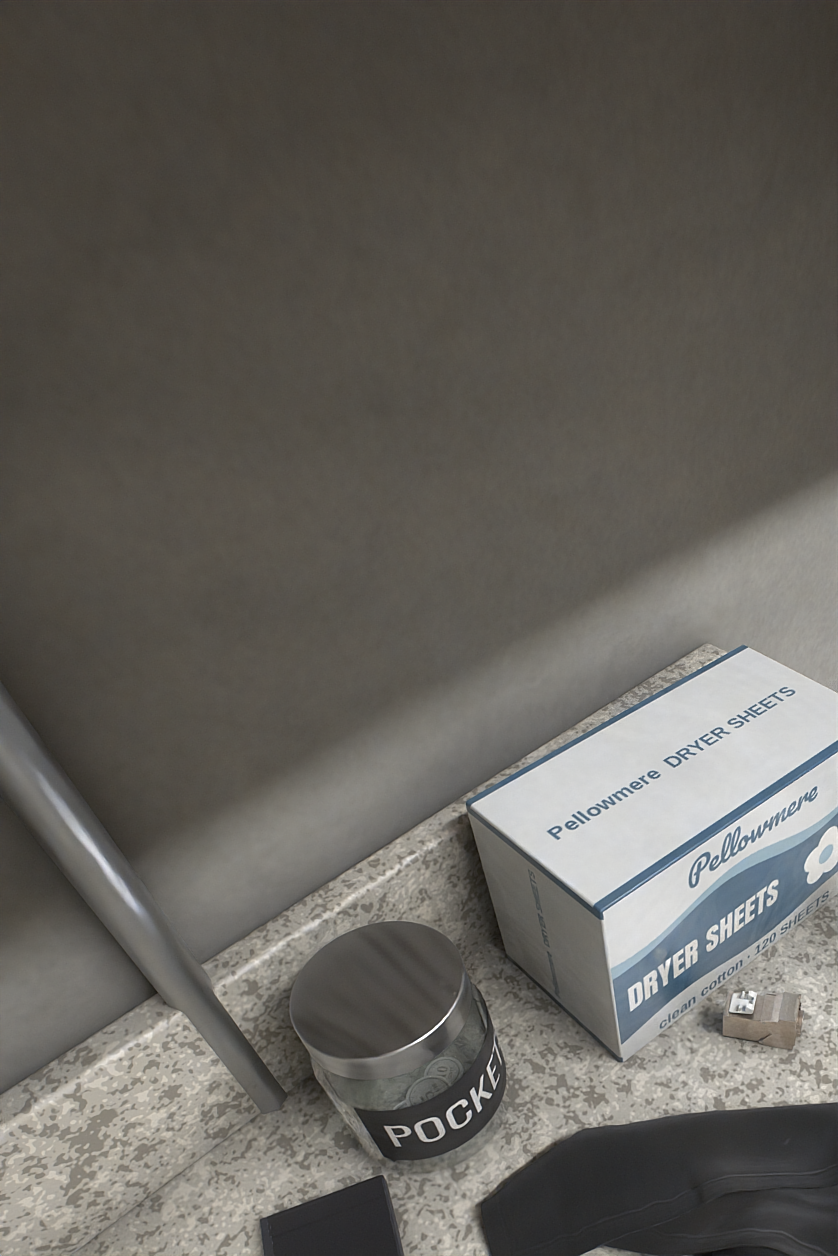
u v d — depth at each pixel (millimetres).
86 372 229
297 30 224
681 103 312
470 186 274
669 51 299
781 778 369
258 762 325
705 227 346
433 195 268
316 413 276
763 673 419
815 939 449
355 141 246
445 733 385
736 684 414
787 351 417
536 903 370
